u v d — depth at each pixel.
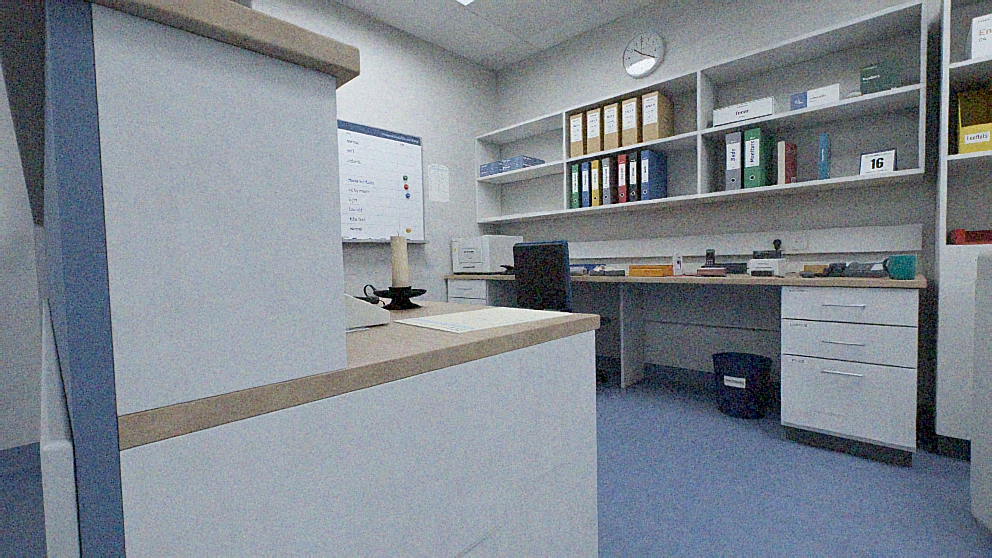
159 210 0.359
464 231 3.714
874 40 2.174
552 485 0.766
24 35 0.372
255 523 0.415
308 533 0.453
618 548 1.284
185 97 0.371
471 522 0.623
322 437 0.462
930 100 2.064
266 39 0.399
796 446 1.930
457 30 3.249
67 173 0.320
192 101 0.375
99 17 0.331
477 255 3.345
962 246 1.704
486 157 3.864
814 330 1.860
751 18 2.557
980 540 1.281
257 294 0.414
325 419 0.464
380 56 3.105
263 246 0.418
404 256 1.086
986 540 1.280
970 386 1.707
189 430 0.376
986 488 1.268
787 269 2.475
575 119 3.087
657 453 1.895
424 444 0.560
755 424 2.190
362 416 0.496
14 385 1.883
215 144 0.388
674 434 2.092
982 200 1.955
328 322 0.465
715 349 2.783
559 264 2.593
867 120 2.223
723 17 2.659
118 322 0.341
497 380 0.659
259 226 0.415
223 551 0.396
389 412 0.522
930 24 2.052
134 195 0.347
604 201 2.948
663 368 3.022
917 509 1.441
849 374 1.756
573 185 3.112
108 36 0.335
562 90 3.490
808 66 2.381
